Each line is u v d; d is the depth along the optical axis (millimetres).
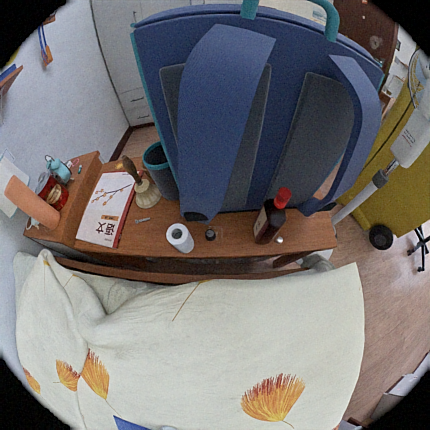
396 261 679
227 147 122
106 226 379
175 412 114
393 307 524
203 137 119
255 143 194
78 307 181
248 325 202
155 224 390
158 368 165
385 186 553
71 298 199
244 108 93
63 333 154
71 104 523
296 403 114
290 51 90
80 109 616
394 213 548
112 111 970
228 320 209
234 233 376
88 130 752
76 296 201
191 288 244
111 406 90
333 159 217
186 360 176
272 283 245
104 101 832
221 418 111
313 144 192
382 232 647
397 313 487
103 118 881
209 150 128
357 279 227
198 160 139
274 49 91
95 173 490
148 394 132
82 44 320
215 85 84
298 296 223
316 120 155
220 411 120
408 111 216
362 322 179
